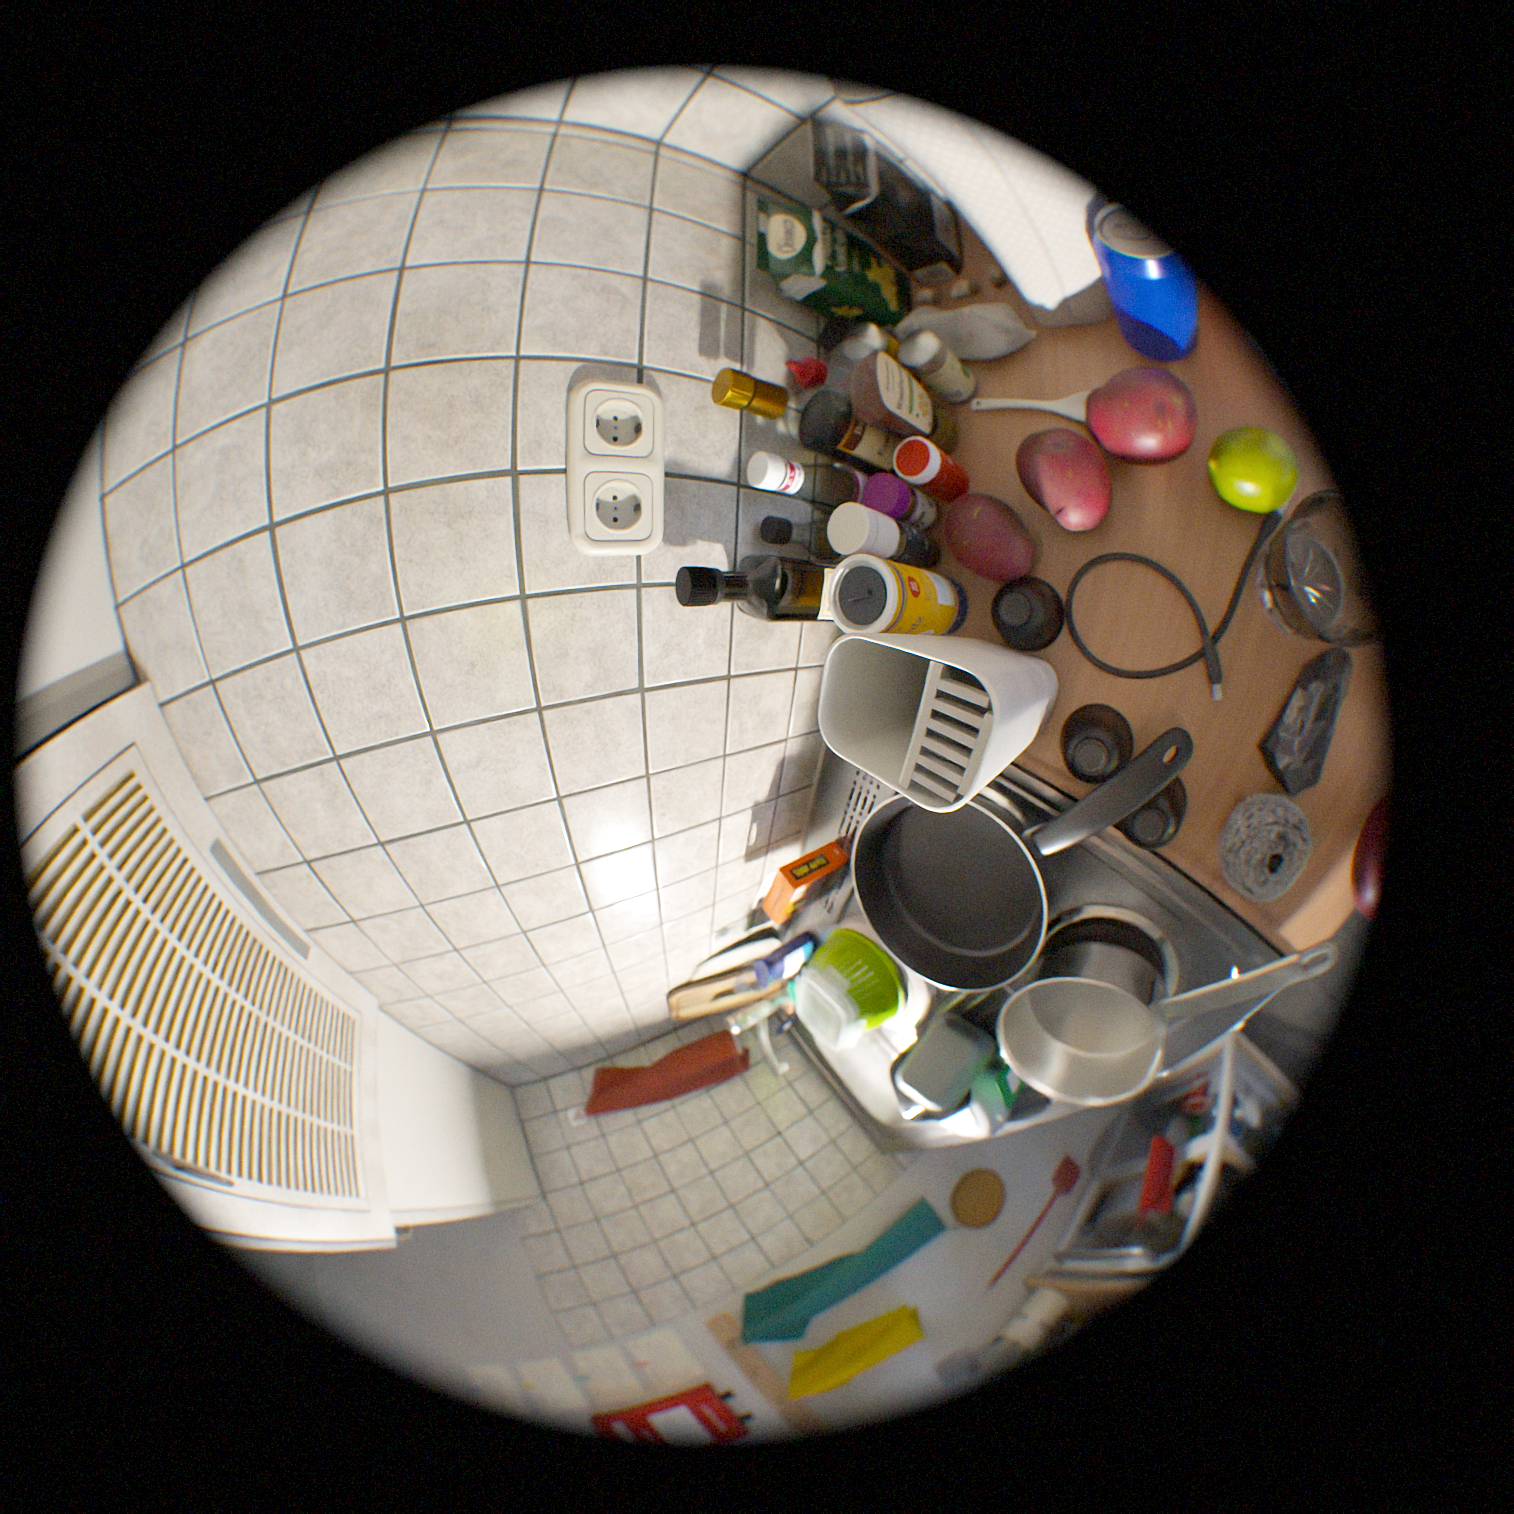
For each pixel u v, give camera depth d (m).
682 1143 0.570
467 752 0.278
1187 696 0.118
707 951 0.667
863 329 0.166
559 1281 0.219
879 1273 0.209
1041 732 0.244
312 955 0.234
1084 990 0.186
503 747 0.294
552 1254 0.277
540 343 0.144
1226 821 0.092
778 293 0.174
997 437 0.185
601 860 0.414
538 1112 0.593
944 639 0.222
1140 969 0.129
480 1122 0.408
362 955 0.293
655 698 0.349
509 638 0.256
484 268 0.083
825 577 0.294
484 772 0.295
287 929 0.209
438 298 0.085
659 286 0.144
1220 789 0.097
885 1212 0.361
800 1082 0.706
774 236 0.110
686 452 0.244
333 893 0.249
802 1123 0.606
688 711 0.376
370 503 0.151
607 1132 0.578
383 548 0.172
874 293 0.150
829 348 0.210
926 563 0.280
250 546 0.106
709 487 0.269
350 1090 0.180
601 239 0.098
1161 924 0.137
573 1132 0.565
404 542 0.179
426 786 0.270
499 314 0.116
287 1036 0.142
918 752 0.177
